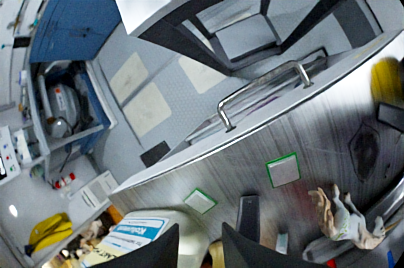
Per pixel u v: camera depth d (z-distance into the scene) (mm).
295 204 151
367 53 83
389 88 62
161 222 187
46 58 744
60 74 1217
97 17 842
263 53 766
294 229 161
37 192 912
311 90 135
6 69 445
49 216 910
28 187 818
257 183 160
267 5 558
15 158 452
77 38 882
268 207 164
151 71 1189
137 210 255
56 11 462
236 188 171
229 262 55
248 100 981
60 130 1122
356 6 376
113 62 1290
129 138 1482
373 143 92
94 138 1428
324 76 145
